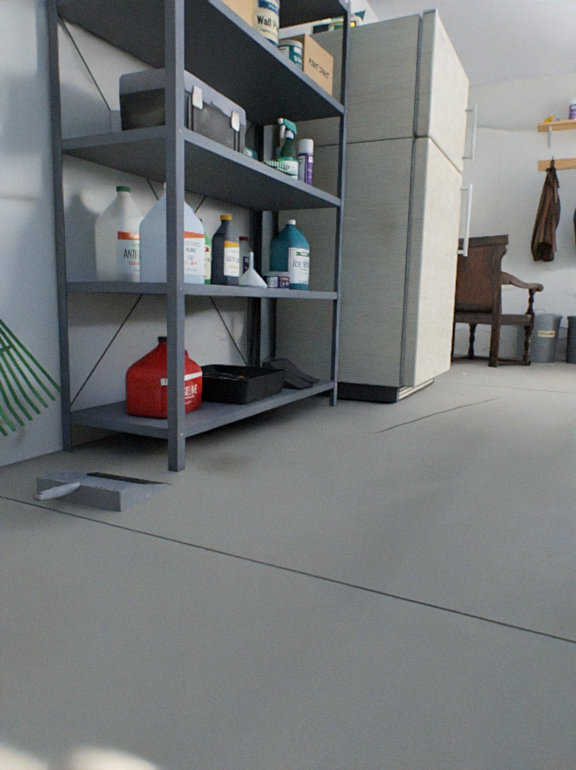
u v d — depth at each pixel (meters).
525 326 4.588
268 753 0.617
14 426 1.639
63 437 1.779
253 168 1.821
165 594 0.941
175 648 0.797
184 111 1.577
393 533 1.212
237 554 1.094
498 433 2.176
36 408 1.584
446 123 2.742
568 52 4.472
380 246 2.632
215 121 1.724
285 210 2.820
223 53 1.867
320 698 0.704
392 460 1.769
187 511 1.307
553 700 0.711
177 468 1.594
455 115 2.906
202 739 0.634
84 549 1.100
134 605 0.905
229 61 1.929
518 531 1.239
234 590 0.959
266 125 2.631
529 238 5.159
